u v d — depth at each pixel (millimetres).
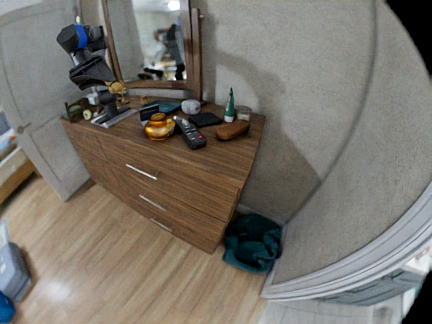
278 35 361
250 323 571
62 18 556
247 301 693
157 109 589
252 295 718
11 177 1204
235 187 379
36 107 809
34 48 527
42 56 635
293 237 747
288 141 645
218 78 651
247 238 1035
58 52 743
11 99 564
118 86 320
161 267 927
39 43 538
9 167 1164
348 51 202
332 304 442
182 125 516
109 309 671
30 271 732
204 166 391
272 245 857
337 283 208
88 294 729
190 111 618
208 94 741
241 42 470
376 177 201
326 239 399
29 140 843
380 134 186
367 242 168
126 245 1050
